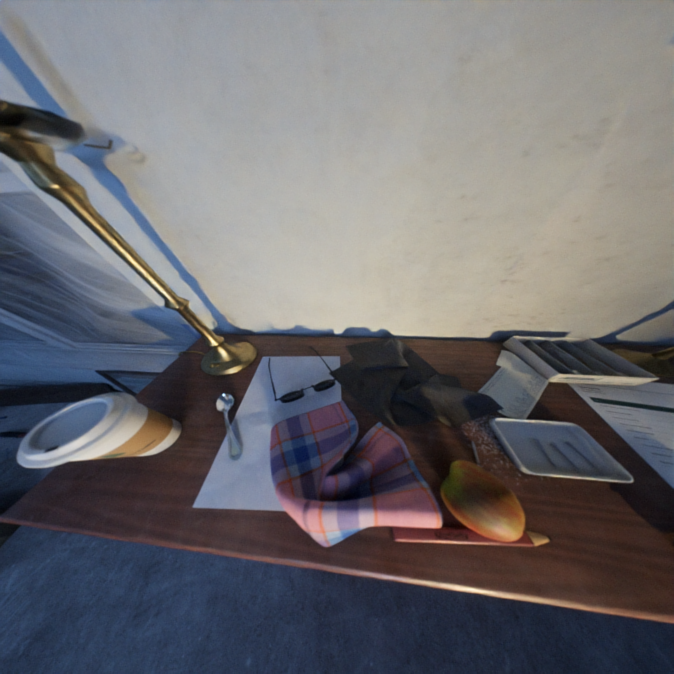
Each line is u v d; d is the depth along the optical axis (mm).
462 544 193
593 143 198
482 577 176
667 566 178
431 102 184
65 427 196
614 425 286
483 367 395
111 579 608
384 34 157
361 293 393
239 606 559
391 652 494
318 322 486
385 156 219
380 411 315
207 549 197
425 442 276
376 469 234
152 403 349
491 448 267
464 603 550
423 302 401
